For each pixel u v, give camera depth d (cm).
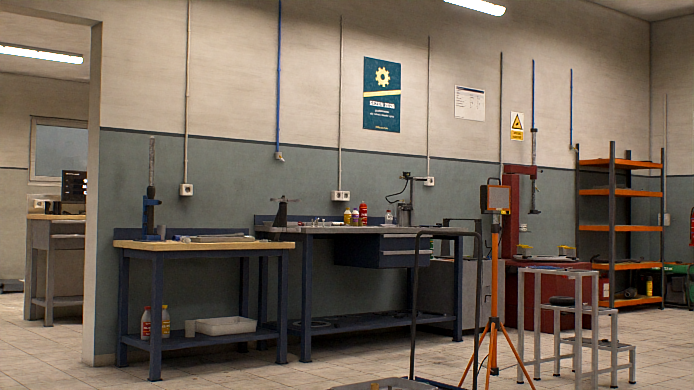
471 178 697.5
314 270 580.3
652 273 848.0
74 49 790.1
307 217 572.3
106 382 428.3
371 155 619.3
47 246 634.2
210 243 454.0
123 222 483.3
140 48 492.4
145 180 493.3
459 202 686.5
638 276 860.8
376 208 621.9
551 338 612.6
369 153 617.9
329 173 591.0
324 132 588.5
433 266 630.3
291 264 566.6
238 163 538.4
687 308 821.3
